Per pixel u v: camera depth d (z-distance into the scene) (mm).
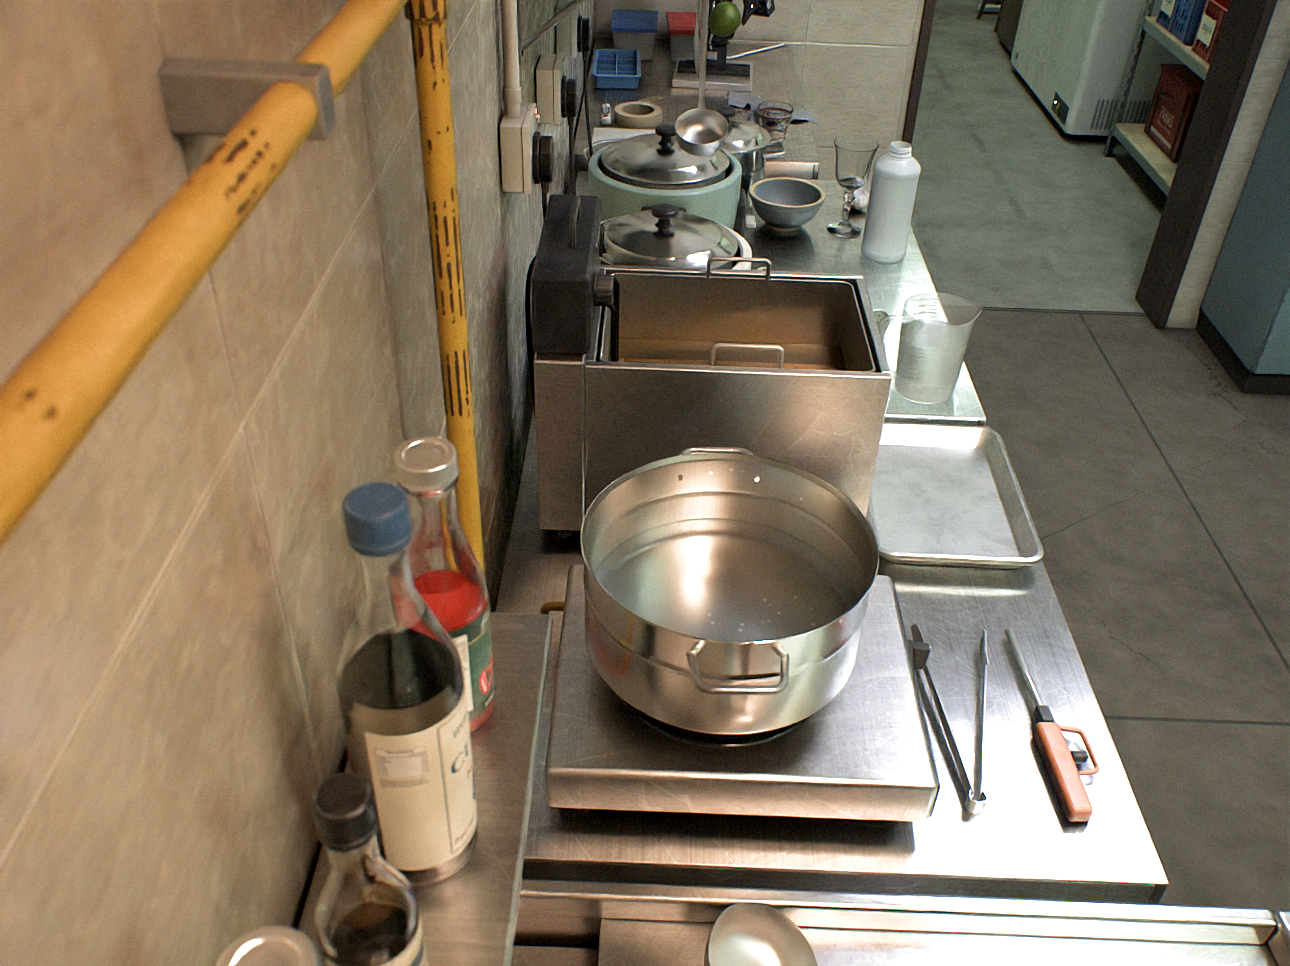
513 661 828
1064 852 1131
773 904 1060
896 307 2048
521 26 1541
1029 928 1070
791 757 1112
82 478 398
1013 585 1450
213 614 525
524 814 722
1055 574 2732
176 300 326
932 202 4532
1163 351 3620
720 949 1026
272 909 629
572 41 2080
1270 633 2589
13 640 358
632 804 1117
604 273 1523
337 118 696
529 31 1679
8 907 362
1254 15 3191
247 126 406
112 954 436
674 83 2905
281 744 634
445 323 824
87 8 389
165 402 464
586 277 1283
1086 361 3555
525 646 840
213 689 529
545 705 1265
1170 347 3642
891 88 3305
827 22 3200
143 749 456
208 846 530
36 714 374
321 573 700
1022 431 3227
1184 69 4621
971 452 1684
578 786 1103
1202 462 3129
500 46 1386
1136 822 1162
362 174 760
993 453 1662
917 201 4535
